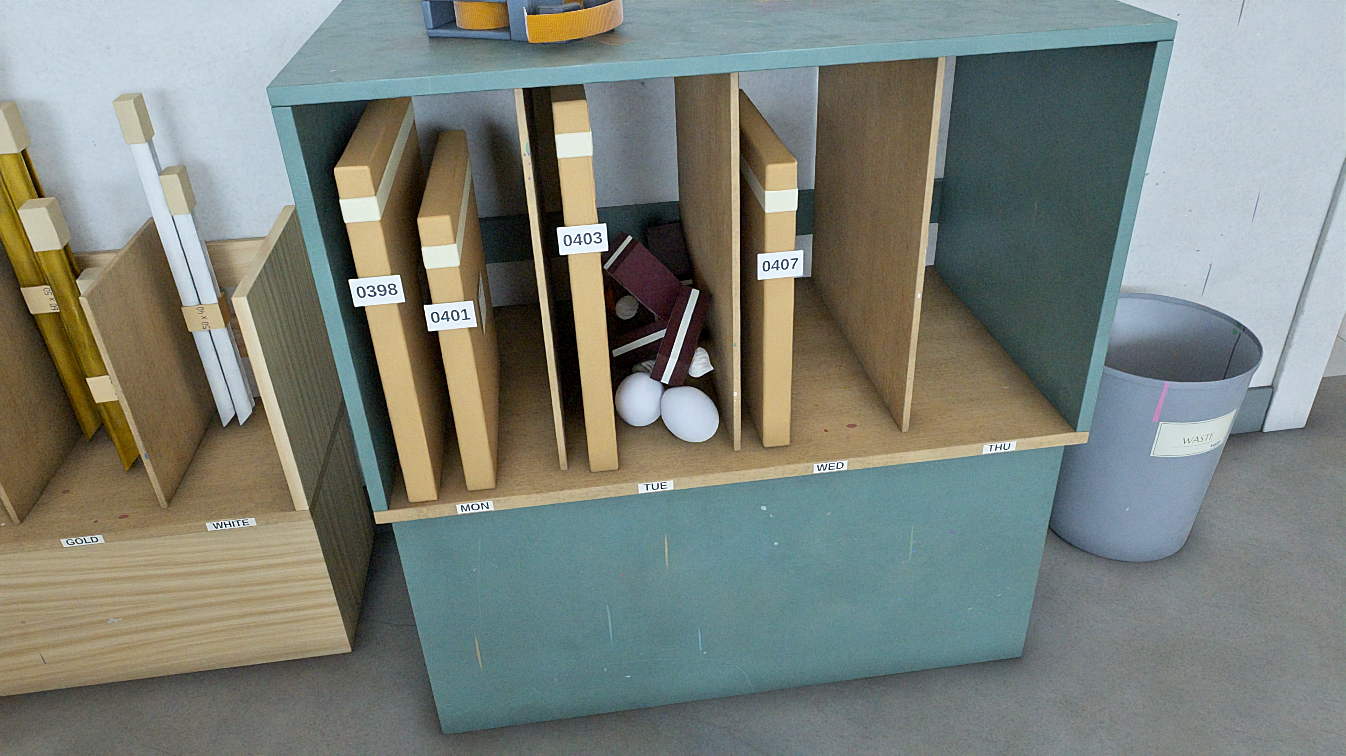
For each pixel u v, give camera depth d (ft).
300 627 4.780
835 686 4.600
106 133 4.413
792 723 4.429
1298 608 4.906
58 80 4.274
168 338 4.559
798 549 4.163
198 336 4.636
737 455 3.869
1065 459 5.188
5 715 4.648
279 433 4.101
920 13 3.357
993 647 4.647
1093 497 5.117
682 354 3.829
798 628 4.406
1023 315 4.261
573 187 3.202
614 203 4.904
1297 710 4.380
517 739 4.413
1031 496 4.187
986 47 3.062
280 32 4.295
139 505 4.392
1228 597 4.990
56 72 4.257
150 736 4.509
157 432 4.339
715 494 3.951
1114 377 4.710
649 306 4.107
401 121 3.743
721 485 3.931
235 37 4.281
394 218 3.368
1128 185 3.377
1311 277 5.656
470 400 3.520
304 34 4.312
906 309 3.748
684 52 3.002
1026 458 4.074
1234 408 4.758
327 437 4.742
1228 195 5.353
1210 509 5.584
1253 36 4.906
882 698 4.529
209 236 4.715
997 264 4.467
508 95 4.564
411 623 5.061
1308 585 5.040
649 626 4.276
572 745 4.374
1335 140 5.268
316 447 4.532
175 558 4.473
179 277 4.477
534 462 3.883
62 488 4.527
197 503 4.389
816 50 2.996
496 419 4.040
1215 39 4.887
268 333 4.000
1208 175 5.273
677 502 3.946
